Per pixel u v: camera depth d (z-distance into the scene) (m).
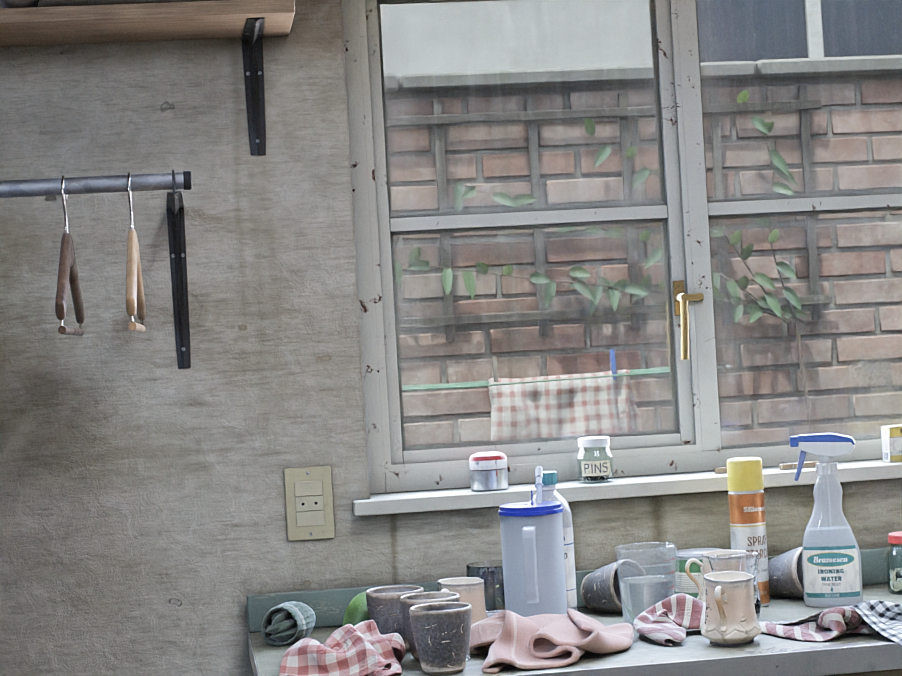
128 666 3.187
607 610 3.173
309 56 3.230
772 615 3.059
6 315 3.162
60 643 3.172
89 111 3.182
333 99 3.236
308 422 3.228
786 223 5.002
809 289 5.004
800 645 2.769
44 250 3.171
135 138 3.192
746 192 4.980
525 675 2.667
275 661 2.893
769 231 4.988
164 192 3.198
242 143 3.215
